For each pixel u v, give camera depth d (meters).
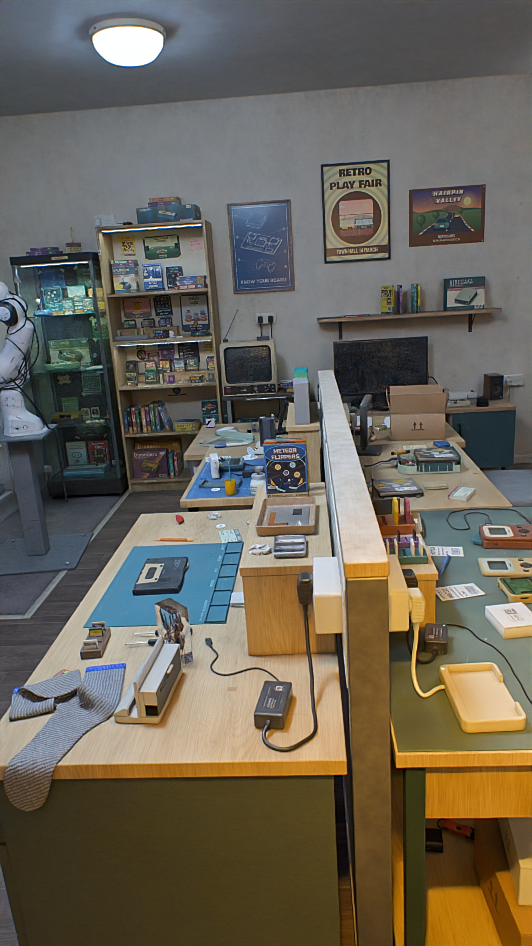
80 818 1.028
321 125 4.309
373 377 4.589
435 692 1.081
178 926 1.082
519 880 1.194
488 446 4.397
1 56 3.281
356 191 4.411
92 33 2.986
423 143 4.310
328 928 1.068
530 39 3.538
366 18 3.094
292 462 1.519
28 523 3.651
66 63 3.443
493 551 1.594
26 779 0.984
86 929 1.094
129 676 1.198
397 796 1.648
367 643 0.902
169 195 4.477
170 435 4.928
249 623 1.219
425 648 1.188
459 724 0.995
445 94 4.223
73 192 4.502
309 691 1.121
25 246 4.619
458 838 1.516
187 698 1.123
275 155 4.374
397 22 3.170
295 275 4.587
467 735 0.977
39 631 2.909
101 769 0.984
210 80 3.895
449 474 2.236
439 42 3.492
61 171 4.467
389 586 1.023
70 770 0.988
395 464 2.328
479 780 0.979
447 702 1.054
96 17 2.883
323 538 1.293
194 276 4.355
